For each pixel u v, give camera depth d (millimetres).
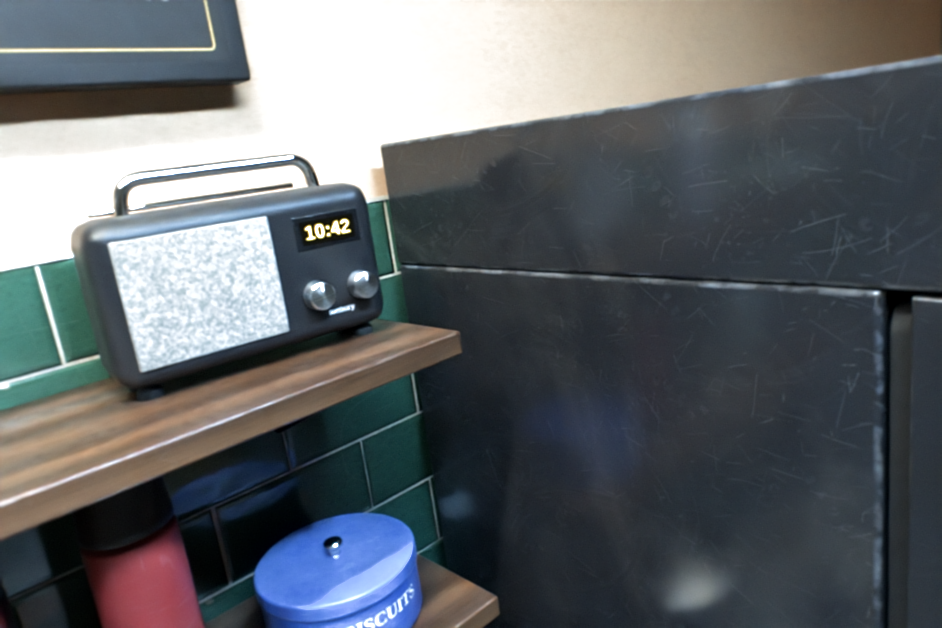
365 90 864
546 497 784
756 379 561
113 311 554
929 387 470
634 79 1258
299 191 651
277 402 545
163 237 566
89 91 653
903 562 525
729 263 552
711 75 1446
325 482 864
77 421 557
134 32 639
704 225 559
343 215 664
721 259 556
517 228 710
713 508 623
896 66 438
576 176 639
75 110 646
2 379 621
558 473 760
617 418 678
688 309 590
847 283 492
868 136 458
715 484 615
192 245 581
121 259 549
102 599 565
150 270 563
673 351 611
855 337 497
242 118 758
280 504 823
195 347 591
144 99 687
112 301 552
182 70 672
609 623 762
